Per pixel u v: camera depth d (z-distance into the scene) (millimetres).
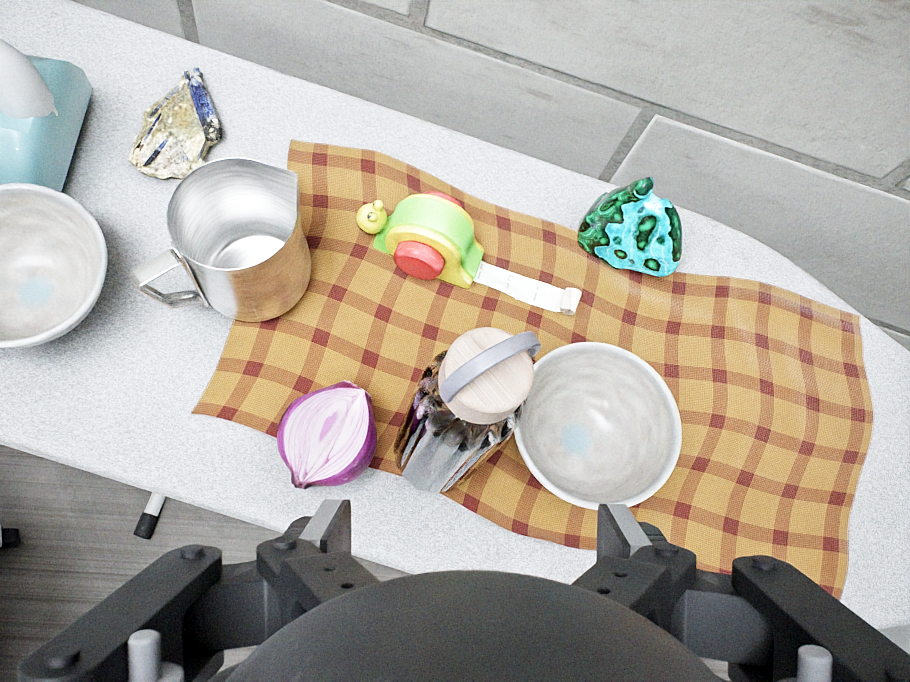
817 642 134
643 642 85
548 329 685
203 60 720
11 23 705
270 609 173
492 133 850
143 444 609
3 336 581
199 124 686
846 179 763
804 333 719
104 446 605
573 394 641
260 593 172
